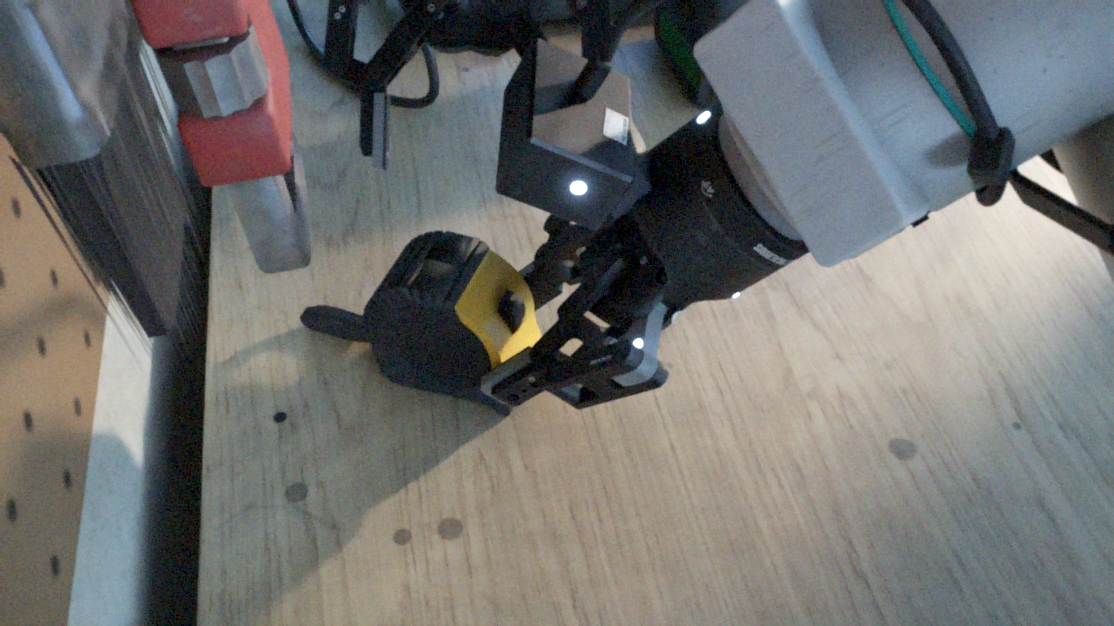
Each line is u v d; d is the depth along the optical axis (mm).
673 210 415
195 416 670
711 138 406
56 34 156
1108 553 471
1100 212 376
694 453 512
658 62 745
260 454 516
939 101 344
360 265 607
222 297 591
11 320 247
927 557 471
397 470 508
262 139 323
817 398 534
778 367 549
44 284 272
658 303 434
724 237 409
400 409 534
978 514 486
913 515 486
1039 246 609
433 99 696
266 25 342
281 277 601
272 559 476
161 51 301
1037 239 613
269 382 547
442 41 503
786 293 586
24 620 227
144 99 202
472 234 624
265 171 332
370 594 463
